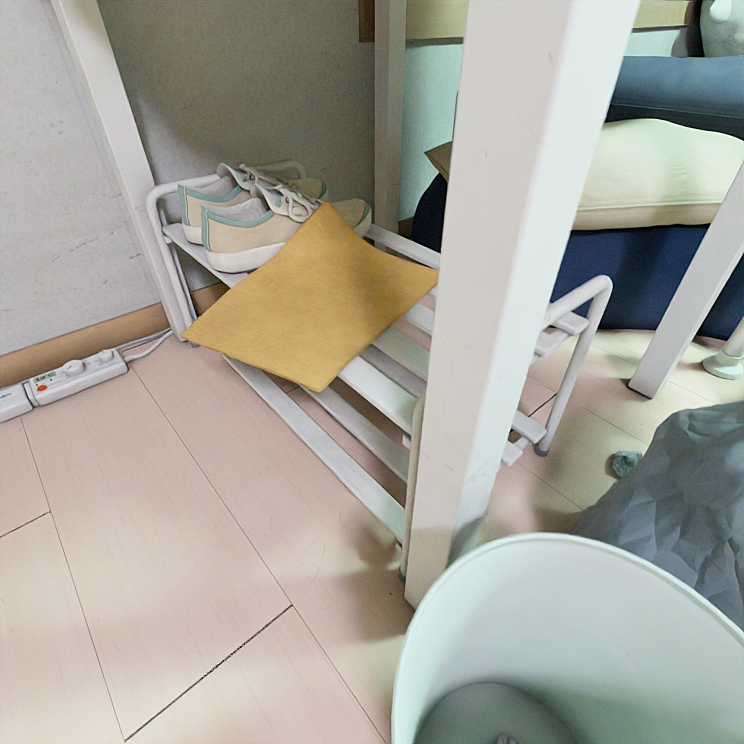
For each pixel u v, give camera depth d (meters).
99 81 0.596
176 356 0.848
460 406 0.265
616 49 0.161
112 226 0.768
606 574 0.290
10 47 0.586
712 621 0.254
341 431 0.698
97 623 0.480
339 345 0.460
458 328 0.237
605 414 0.728
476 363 0.238
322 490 0.612
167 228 0.716
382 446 0.604
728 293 0.817
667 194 0.686
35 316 0.759
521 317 0.223
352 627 0.477
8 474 0.633
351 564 0.531
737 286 0.806
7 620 0.483
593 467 0.644
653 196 0.686
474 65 0.168
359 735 0.406
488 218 0.192
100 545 0.550
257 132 0.853
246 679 0.440
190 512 0.586
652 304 0.854
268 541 0.554
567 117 0.162
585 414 0.728
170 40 0.694
